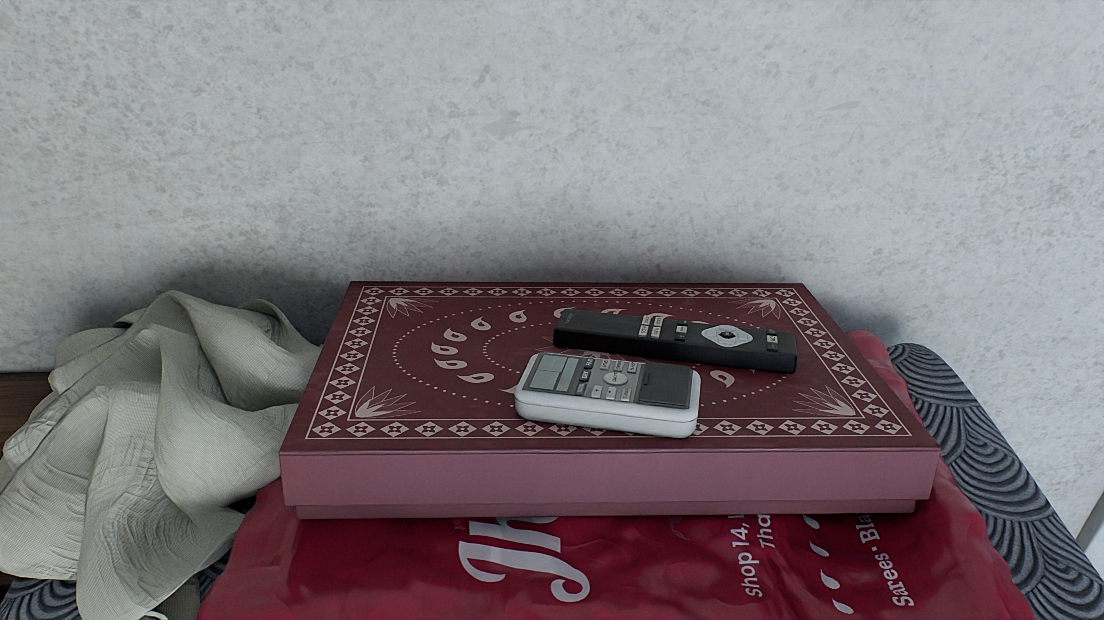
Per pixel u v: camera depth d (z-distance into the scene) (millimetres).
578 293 751
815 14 636
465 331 675
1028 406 900
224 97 655
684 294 755
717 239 754
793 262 773
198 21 619
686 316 713
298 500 531
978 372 866
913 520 563
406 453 522
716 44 647
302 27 625
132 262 742
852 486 549
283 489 528
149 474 582
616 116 679
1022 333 837
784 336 645
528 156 697
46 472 580
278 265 751
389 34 631
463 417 557
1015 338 841
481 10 623
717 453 534
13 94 646
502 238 744
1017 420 912
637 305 731
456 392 587
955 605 501
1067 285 803
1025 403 897
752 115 683
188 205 711
